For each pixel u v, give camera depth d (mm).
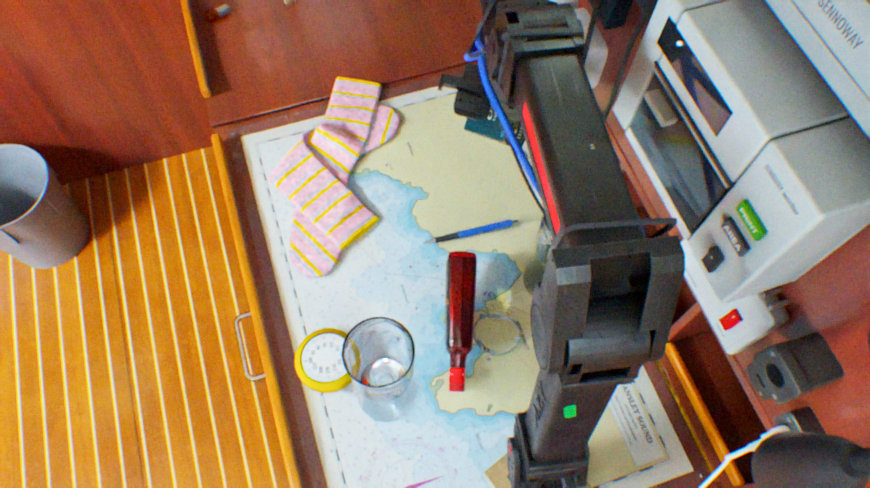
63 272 1771
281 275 918
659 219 434
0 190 1723
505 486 784
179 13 1517
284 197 973
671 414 843
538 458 648
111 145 1817
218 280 1769
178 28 1552
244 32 1109
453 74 1082
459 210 969
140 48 1566
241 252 904
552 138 482
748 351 682
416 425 830
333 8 1137
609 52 785
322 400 842
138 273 1774
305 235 935
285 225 952
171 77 1675
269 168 995
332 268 918
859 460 271
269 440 1588
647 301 439
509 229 956
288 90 1057
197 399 1628
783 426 615
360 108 1028
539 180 503
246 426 1601
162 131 1835
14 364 1658
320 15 1129
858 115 434
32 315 1716
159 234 1826
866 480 274
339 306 899
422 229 954
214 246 1813
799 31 462
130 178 1904
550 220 483
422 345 877
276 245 938
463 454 816
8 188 1737
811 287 564
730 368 868
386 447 818
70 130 1720
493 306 903
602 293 467
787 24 471
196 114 1820
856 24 416
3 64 1482
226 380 1650
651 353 473
